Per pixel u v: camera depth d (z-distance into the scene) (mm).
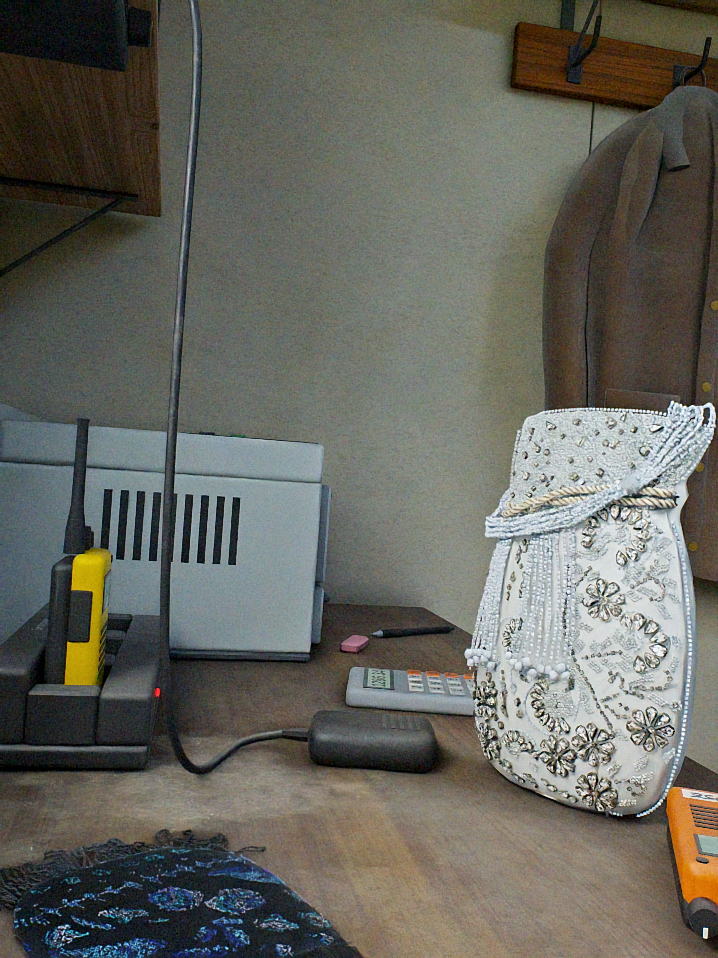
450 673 841
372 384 1395
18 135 1003
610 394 1320
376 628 1169
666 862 486
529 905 424
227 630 907
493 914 413
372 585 1401
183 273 501
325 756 597
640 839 516
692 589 525
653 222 1348
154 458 888
